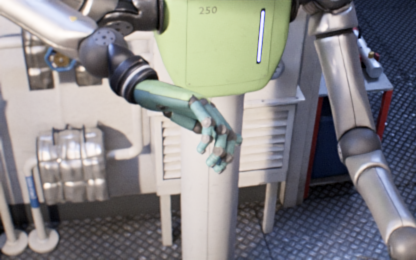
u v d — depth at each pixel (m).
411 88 3.392
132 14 1.251
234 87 1.421
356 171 1.341
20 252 2.189
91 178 2.058
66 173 2.013
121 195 2.375
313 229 2.508
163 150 2.063
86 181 2.066
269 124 2.130
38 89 1.847
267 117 2.107
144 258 2.277
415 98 3.321
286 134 2.165
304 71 2.238
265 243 2.418
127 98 0.893
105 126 2.188
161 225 2.422
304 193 2.628
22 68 1.970
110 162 2.278
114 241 2.321
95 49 0.898
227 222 1.725
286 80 2.047
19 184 2.210
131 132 2.234
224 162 0.866
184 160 1.615
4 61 1.936
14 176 2.184
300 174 2.518
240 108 1.547
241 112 1.562
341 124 1.417
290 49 1.987
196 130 0.917
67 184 2.047
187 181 1.640
